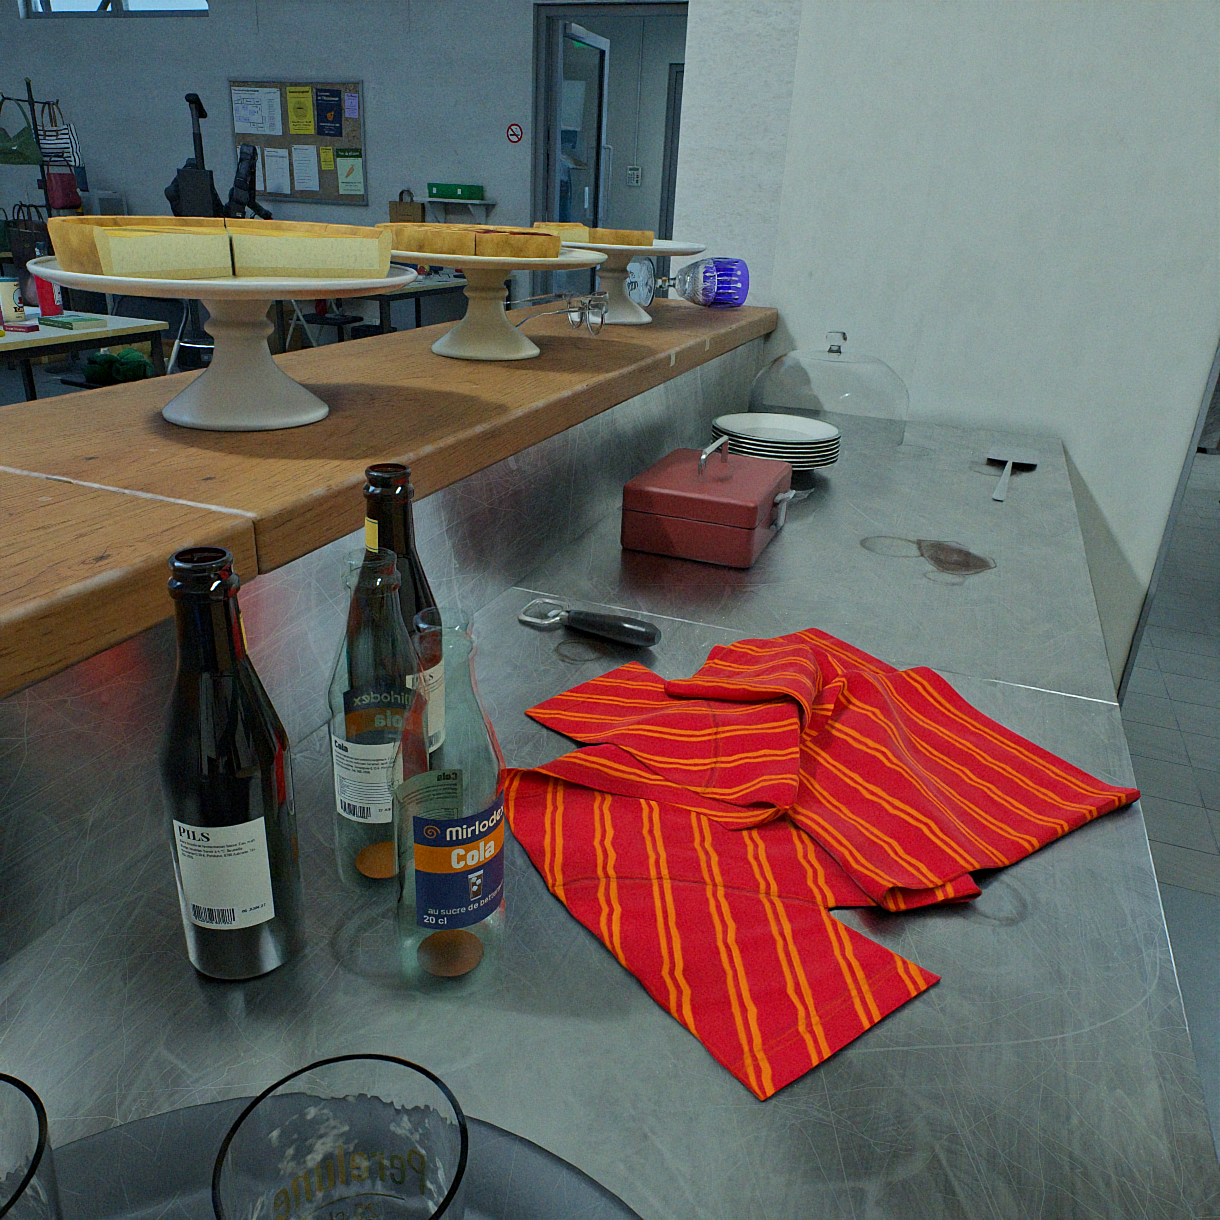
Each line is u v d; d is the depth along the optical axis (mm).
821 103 1689
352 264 789
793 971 496
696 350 1360
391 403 870
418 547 784
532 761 672
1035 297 1677
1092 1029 474
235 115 7141
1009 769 687
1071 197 1607
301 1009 462
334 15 6628
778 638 874
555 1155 374
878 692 738
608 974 492
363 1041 446
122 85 7406
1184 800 2366
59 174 6102
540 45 6280
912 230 1709
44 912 499
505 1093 424
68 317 3614
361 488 659
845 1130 415
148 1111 408
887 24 1614
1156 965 517
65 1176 362
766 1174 395
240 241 753
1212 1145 417
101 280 634
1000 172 1631
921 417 1813
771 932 522
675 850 583
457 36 6384
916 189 1684
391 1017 460
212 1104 387
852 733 697
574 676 793
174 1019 452
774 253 1804
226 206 6382
